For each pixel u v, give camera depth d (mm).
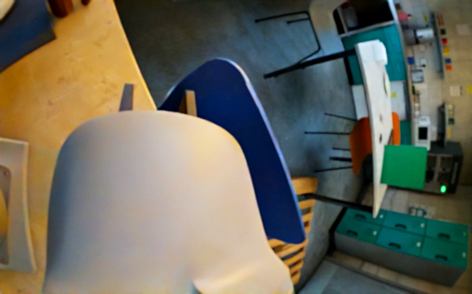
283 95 1477
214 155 53
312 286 1971
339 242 2170
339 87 2163
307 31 1684
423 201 2127
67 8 125
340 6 1870
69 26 145
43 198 147
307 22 1687
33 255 130
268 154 310
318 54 1819
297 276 1685
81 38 159
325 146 1963
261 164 335
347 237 2006
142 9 768
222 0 1059
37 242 137
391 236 1646
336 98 2105
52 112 151
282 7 1433
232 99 283
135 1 735
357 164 1491
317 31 1002
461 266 846
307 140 1726
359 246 1904
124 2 701
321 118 1876
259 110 263
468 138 1559
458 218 1503
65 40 146
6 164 110
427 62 1673
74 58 159
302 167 1703
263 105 1347
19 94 120
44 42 128
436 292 1039
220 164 53
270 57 1364
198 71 285
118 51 192
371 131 905
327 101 1953
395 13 1353
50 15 124
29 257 121
